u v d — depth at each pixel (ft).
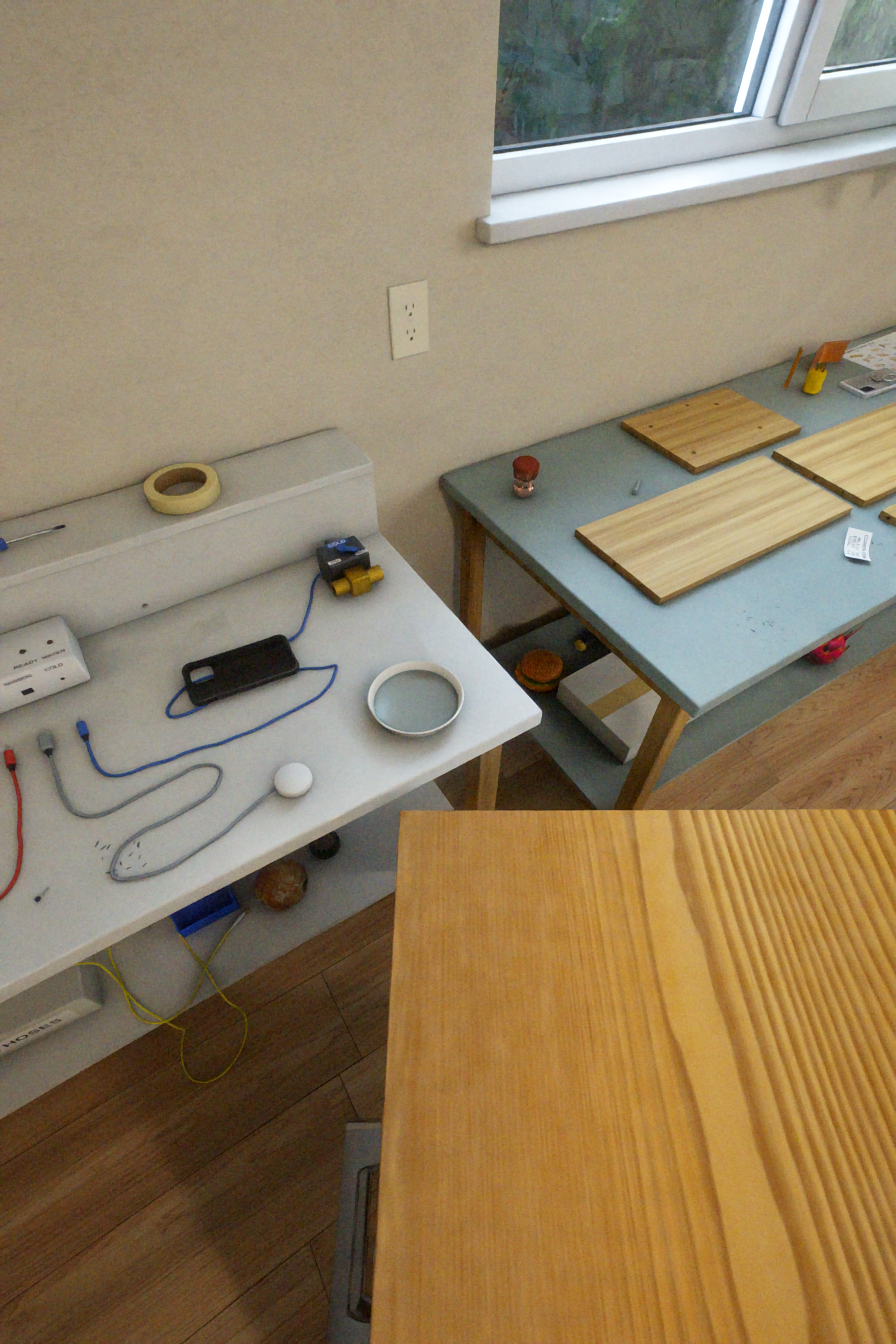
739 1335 1.554
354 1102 3.931
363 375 3.492
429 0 2.572
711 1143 1.787
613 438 4.561
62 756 2.691
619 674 5.099
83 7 2.120
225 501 3.097
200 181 2.558
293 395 3.358
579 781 4.712
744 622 3.353
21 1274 3.444
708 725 5.056
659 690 3.411
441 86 2.781
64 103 2.232
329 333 3.237
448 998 2.020
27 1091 3.422
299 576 3.458
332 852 4.264
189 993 3.737
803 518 3.872
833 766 5.571
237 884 4.171
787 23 3.782
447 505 4.501
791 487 4.089
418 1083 1.868
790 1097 1.861
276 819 2.513
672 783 5.447
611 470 4.288
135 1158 3.748
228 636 3.161
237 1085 3.982
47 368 2.703
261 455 3.371
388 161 2.861
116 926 2.235
